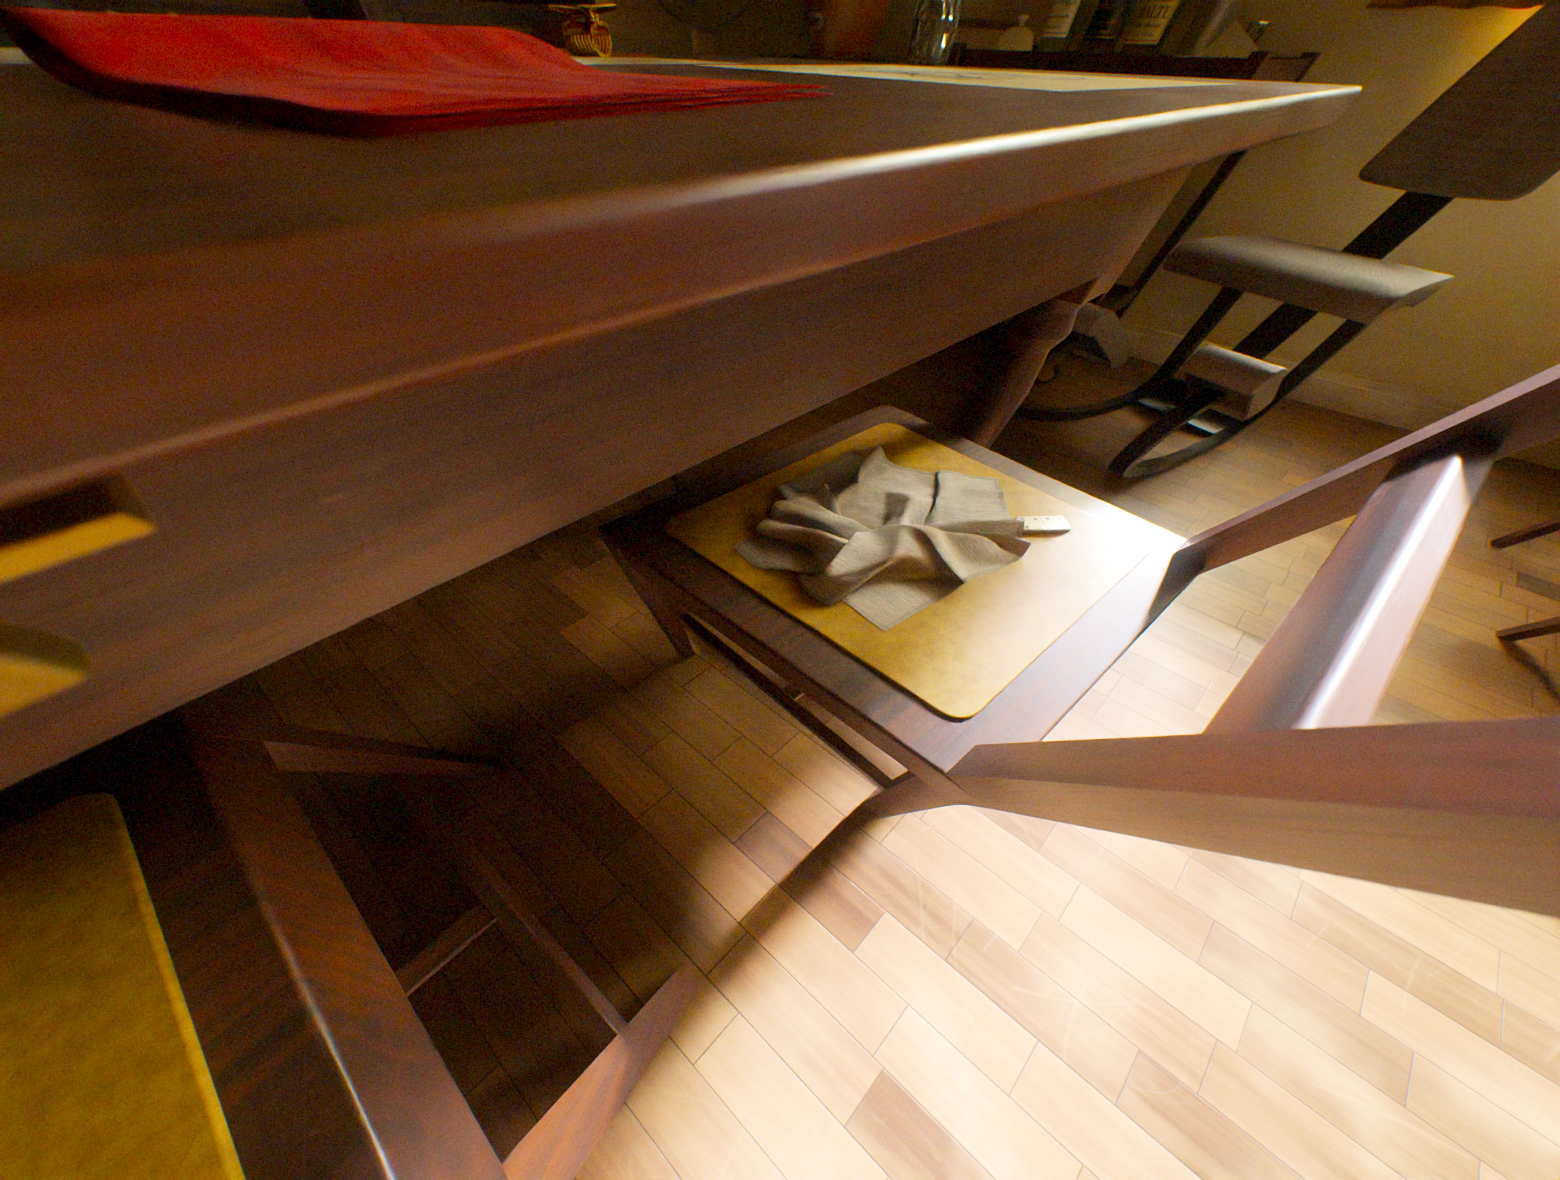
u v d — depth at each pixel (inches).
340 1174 7.20
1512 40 28.33
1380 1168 17.72
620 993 20.58
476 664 31.11
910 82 9.45
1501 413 9.55
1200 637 33.55
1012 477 19.05
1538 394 9.10
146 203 2.15
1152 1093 18.89
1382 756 4.20
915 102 6.40
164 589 4.05
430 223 2.15
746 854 24.16
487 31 7.19
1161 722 29.28
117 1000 8.33
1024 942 21.99
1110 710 29.75
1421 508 8.39
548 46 7.64
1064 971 21.33
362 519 4.76
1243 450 49.30
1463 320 45.08
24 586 3.45
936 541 14.63
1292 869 24.14
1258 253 33.92
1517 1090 19.12
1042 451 48.54
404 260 2.14
